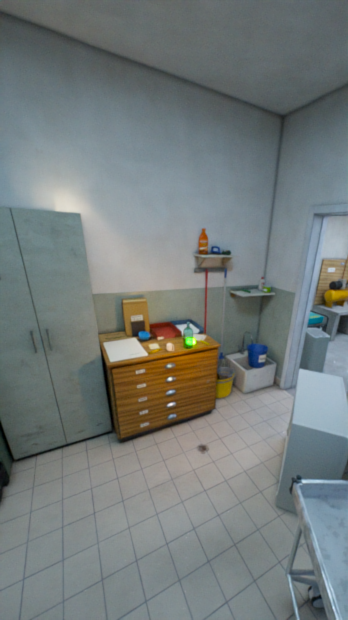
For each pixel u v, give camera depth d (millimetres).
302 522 1032
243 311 3314
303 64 1852
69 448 2234
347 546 992
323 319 5024
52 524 1655
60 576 1410
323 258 4847
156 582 1406
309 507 1130
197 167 2406
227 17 1491
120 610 1295
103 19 1552
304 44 1664
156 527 1669
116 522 1686
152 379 2184
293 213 2724
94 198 2095
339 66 1853
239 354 3463
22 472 1994
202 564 1494
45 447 2129
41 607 1291
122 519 1705
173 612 1298
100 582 1394
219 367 3151
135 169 2165
